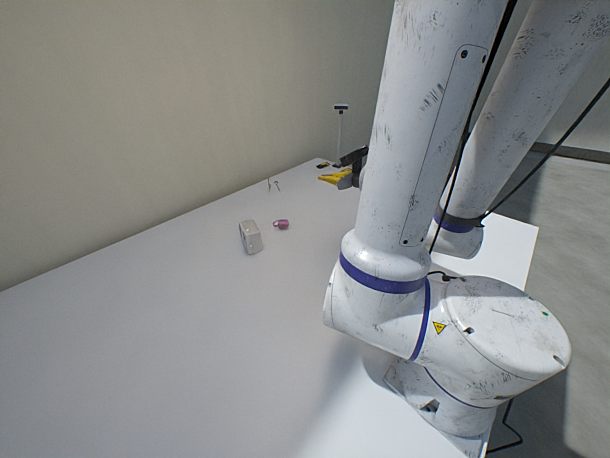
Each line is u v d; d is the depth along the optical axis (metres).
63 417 0.484
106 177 0.886
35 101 0.687
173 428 0.463
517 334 0.311
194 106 1.011
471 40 0.221
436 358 0.347
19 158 0.709
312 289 0.727
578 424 0.978
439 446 0.427
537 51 0.263
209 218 1.082
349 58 1.616
